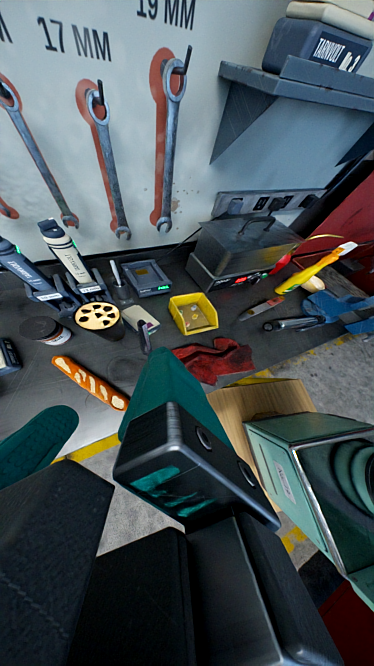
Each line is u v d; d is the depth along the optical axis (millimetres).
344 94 205
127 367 393
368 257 882
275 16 193
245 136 296
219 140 281
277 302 487
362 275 1011
